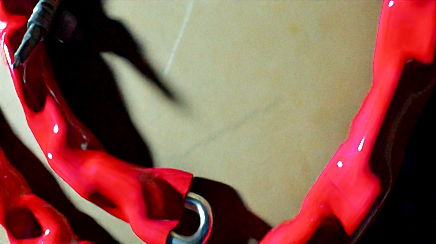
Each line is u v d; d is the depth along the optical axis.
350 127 0.167
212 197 0.197
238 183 0.193
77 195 0.224
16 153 0.241
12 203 0.214
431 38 0.152
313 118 0.183
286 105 0.188
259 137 0.191
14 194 0.218
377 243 0.170
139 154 0.212
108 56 0.224
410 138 0.169
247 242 0.189
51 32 0.239
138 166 0.197
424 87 0.153
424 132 0.167
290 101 0.187
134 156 0.213
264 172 0.189
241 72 0.196
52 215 0.212
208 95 0.201
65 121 0.208
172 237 0.182
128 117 0.216
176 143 0.205
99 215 0.218
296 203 0.183
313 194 0.167
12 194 0.218
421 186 0.166
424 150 0.166
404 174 0.168
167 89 0.209
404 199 0.168
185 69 0.207
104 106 0.222
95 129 0.223
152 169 0.196
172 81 0.209
